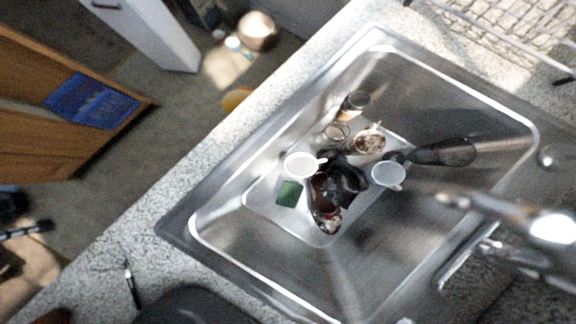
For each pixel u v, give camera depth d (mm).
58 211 1115
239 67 1171
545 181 209
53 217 1113
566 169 203
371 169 307
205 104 1156
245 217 334
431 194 278
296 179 393
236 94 827
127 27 806
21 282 1091
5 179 790
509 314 186
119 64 1175
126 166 1132
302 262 291
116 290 206
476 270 192
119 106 929
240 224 297
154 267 208
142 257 209
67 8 1208
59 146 852
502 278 205
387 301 203
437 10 227
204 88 1163
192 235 208
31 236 1104
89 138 935
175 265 208
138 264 208
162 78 1169
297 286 226
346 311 220
